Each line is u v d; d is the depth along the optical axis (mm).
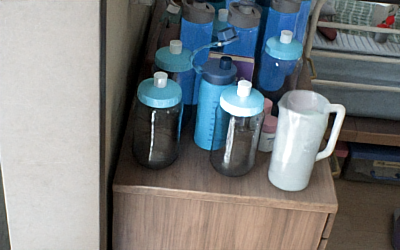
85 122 931
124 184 1175
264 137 1277
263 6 1532
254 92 1159
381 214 2260
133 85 1562
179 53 1252
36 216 1054
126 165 1222
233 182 1206
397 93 2218
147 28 1839
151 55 1359
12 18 834
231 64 1203
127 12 1252
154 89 1133
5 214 1121
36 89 900
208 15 1287
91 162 976
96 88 893
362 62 2165
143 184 1178
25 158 979
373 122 2284
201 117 1249
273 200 1176
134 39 1463
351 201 2306
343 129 2229
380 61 2016
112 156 1246
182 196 1182
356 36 2265
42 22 835
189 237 1264
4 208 1110
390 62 2016
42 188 1015
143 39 1731
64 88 896
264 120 1272
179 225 1246
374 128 2251
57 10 824
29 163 985
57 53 863
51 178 1001
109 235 1346
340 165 2486
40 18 832
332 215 1221
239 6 1294
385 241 2144
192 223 1240
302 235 1243
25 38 851
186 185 1187
